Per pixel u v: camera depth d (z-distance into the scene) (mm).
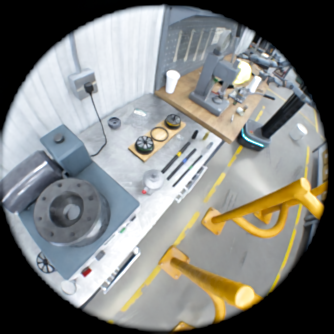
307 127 2914
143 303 1103
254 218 1639
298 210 1787
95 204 374
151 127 861
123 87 823
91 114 756
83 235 335
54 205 374
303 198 643
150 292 1156
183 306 1130
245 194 1777
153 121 887
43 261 439
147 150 722
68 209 414
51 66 450
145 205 637
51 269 428
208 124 954
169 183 705
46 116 573
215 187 1757
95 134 775
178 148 817
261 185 1883
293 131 2489
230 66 785
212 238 1464
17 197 356
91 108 729
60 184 379
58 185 376
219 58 780
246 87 1285
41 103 518
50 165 412
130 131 821
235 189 1789
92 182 517
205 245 1421
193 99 1032
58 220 374
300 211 1784
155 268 1258
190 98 1043
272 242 1525
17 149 540
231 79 813
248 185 1849
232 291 395
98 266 498
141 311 1067
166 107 968
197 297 1181
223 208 1643
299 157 2318
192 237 1442
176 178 724
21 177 364
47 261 467
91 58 558
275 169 2068
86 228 343
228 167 1934
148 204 641
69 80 529
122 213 484
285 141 2448
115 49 620
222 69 803
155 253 1322
